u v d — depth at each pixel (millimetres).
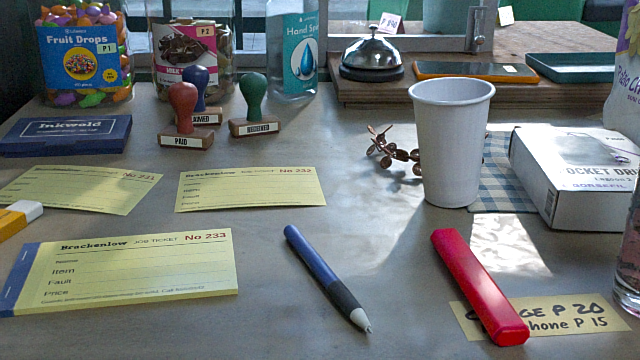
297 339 379
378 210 535
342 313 403
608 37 1065
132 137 683
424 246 482
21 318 393
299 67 783
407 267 454
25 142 618
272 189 563
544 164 530
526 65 842
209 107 731
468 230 506
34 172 592
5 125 710
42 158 625
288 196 552
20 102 829
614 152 556
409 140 689
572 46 997
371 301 415
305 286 430
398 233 499
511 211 535
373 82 785
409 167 621
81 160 622
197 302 411
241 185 569
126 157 631
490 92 499
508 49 970
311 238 490
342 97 768
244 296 418
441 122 499
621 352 373
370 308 408
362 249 476
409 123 740
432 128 506
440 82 546
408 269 452
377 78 780
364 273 446
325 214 527
